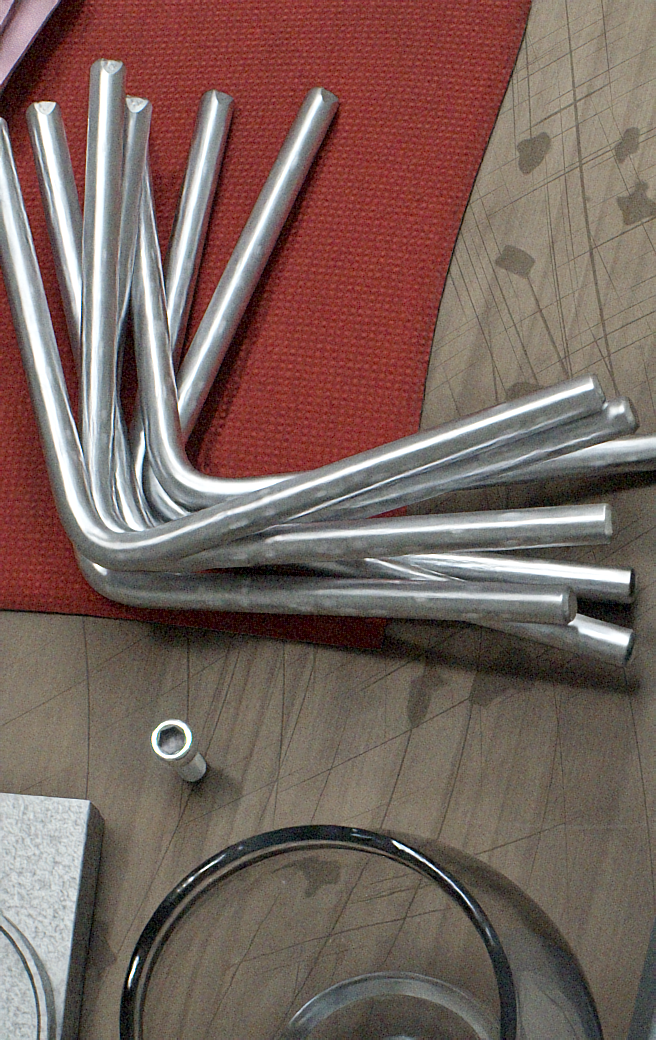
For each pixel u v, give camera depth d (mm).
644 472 533
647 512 530
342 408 537
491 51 563
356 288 546
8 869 496
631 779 513
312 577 509
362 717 518
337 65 563
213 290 547
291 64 564
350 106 560
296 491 489
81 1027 500
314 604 507
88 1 571
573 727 517
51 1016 483
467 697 519
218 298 533
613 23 566
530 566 518
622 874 508
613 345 542
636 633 523
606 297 545
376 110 559
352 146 556
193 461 534
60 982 489
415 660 522
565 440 492
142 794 514
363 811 512
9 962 490
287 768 515
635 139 557
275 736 517
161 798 514
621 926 505
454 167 554
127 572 519
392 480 490
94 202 511
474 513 490
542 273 547
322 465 533
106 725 519
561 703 518
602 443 524
